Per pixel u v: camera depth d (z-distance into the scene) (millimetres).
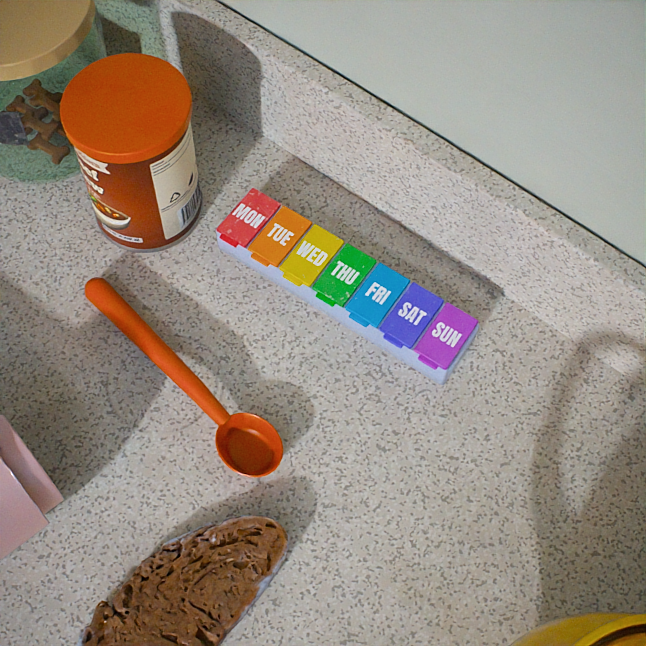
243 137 717
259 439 603
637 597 567
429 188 627
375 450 606
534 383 631
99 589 560
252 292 656
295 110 664
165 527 579
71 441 603
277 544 561
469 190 600
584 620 449
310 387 625
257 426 601
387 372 632
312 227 652
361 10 574
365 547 577
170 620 540
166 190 616
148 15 699
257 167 705
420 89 593
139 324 621
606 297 587
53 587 560
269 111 687
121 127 576
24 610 553
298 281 632
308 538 579
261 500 589
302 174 703
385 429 613
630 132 504
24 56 584
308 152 693
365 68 613
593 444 612
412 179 633
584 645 396
